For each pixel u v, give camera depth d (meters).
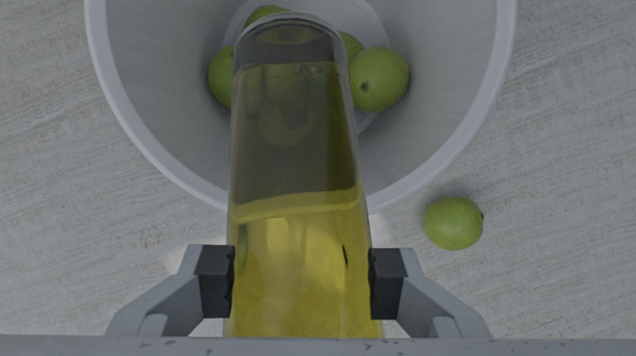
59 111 0.537
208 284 0.127
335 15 0.522
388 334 0.586
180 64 0.400
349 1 0.520
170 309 0.118
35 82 0.531
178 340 0.093
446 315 0.115
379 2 0.492
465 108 0.294
